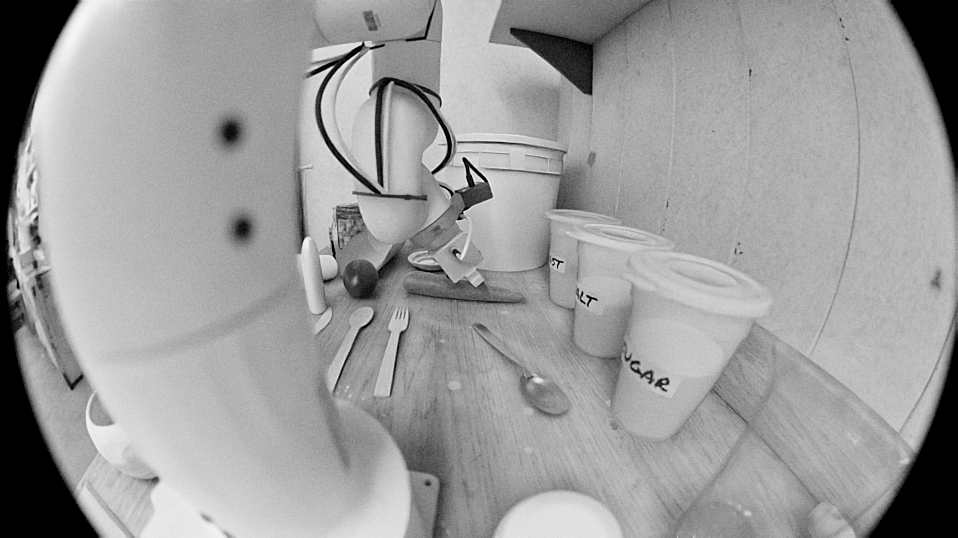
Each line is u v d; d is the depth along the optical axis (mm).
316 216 807
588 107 603
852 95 63
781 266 178
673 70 309
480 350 316
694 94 279
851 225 95
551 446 188
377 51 226
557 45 530
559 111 791
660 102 354
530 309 424
